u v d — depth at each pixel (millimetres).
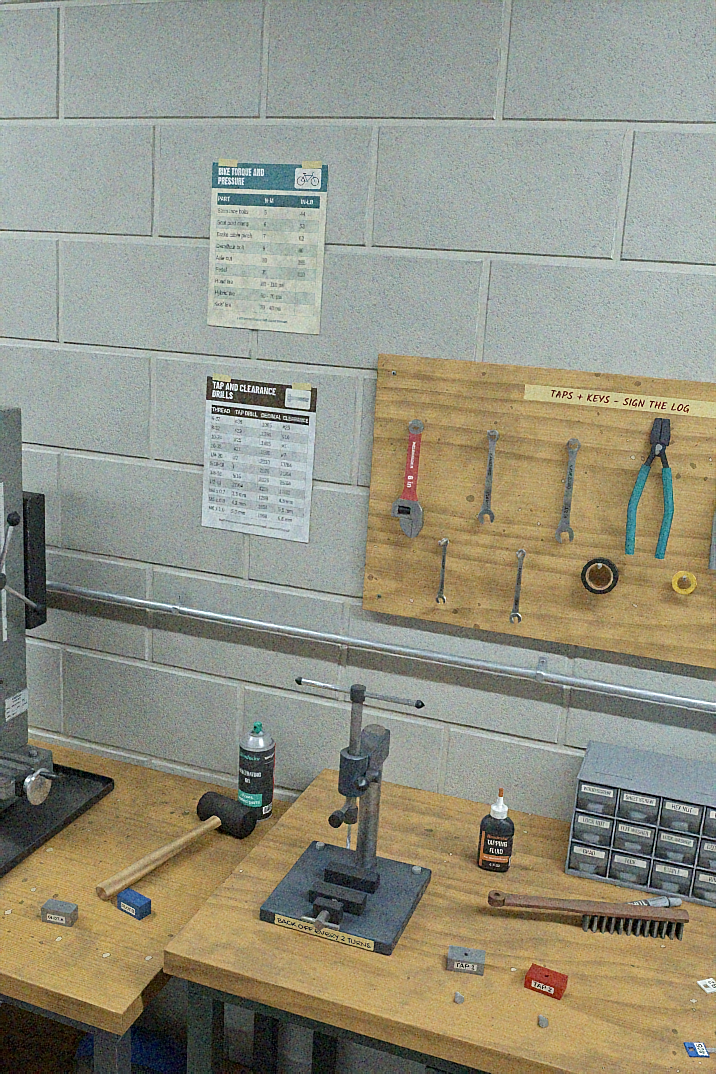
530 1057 1217
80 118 1826
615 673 1696
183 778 2035
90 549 2008
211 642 1955
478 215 1618
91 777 1988
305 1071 2097
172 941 1394
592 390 1596
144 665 2024
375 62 1623
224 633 1941
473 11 1555
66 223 1876
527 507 1671
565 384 1609
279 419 1808
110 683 2059
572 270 1586
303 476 1815
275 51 1675
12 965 1454
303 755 1937
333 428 1778
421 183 1638
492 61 1562
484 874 1602
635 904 1524
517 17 1535
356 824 1729
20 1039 2163
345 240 1701
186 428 1878
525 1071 1220
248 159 1730
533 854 1668
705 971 1393
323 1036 1999
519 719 1771
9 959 1467
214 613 1906
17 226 1914
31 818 1844
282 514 1845
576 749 1751
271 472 1835
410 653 1781
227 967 1348
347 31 1628
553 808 1784
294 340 1770
